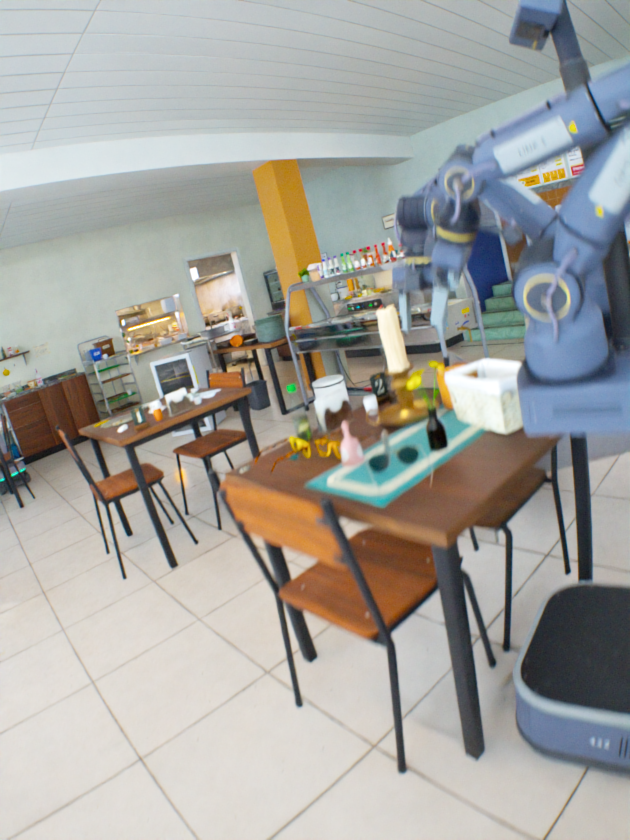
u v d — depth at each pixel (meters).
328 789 1.092
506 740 1.100
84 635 2.020
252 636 1.819
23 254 6.156
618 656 0.982
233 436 3.012
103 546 2.952
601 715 0.851
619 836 0.751
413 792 1.027
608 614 1.122
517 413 1.212
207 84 3.198
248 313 8.678
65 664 1.824
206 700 1.514
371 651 1.591
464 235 0.709
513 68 4.037
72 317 6.651
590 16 2.980
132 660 1.795
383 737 1.224
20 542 3.304
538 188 5.123
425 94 4.483
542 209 0.999
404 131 5.808
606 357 0.727
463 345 6.283
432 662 1.465
